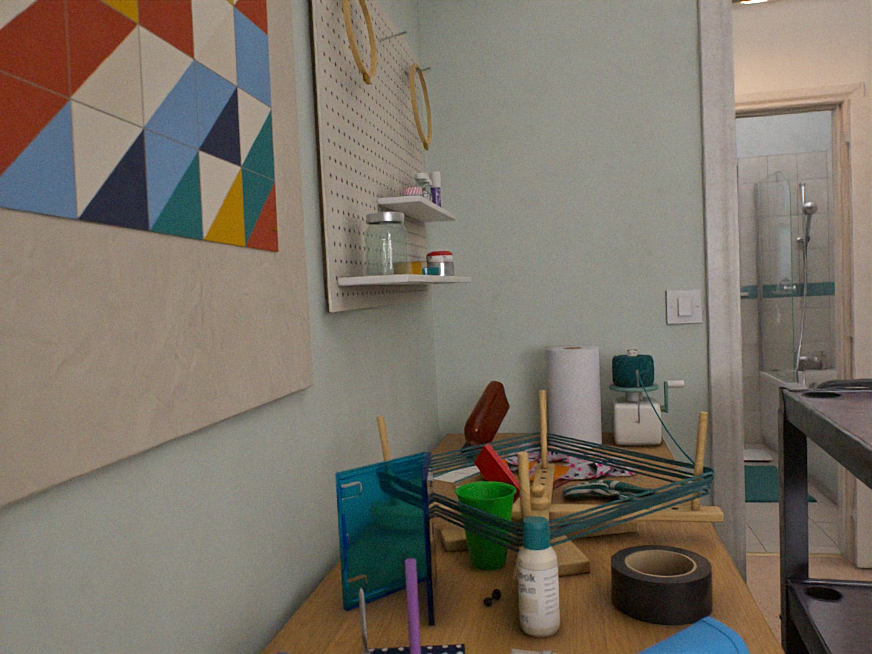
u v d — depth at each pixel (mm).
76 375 511
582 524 856
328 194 1045
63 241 503
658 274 1748
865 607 1253
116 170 563
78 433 511
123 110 574
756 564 3059
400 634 780
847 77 2917
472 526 891
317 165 1058
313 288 1024
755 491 4052
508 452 1260
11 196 456
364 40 1262
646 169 1738
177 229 647
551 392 1638
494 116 1806
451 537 1028
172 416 631
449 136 1833
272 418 871
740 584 862
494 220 1823
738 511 1735
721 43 1675
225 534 745
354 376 1196
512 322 1830
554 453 1491
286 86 915
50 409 485
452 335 1865
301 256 944
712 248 1702
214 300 712
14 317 456
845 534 3067
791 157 5068
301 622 820
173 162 645
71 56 516
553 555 762
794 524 1375
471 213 1834
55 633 500
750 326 5199
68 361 504
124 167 573
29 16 476
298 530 936
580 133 1765
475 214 1832
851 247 2896
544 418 1284
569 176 1777
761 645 718
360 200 1203
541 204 1796
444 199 1846
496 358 1845
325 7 1062
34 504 486
